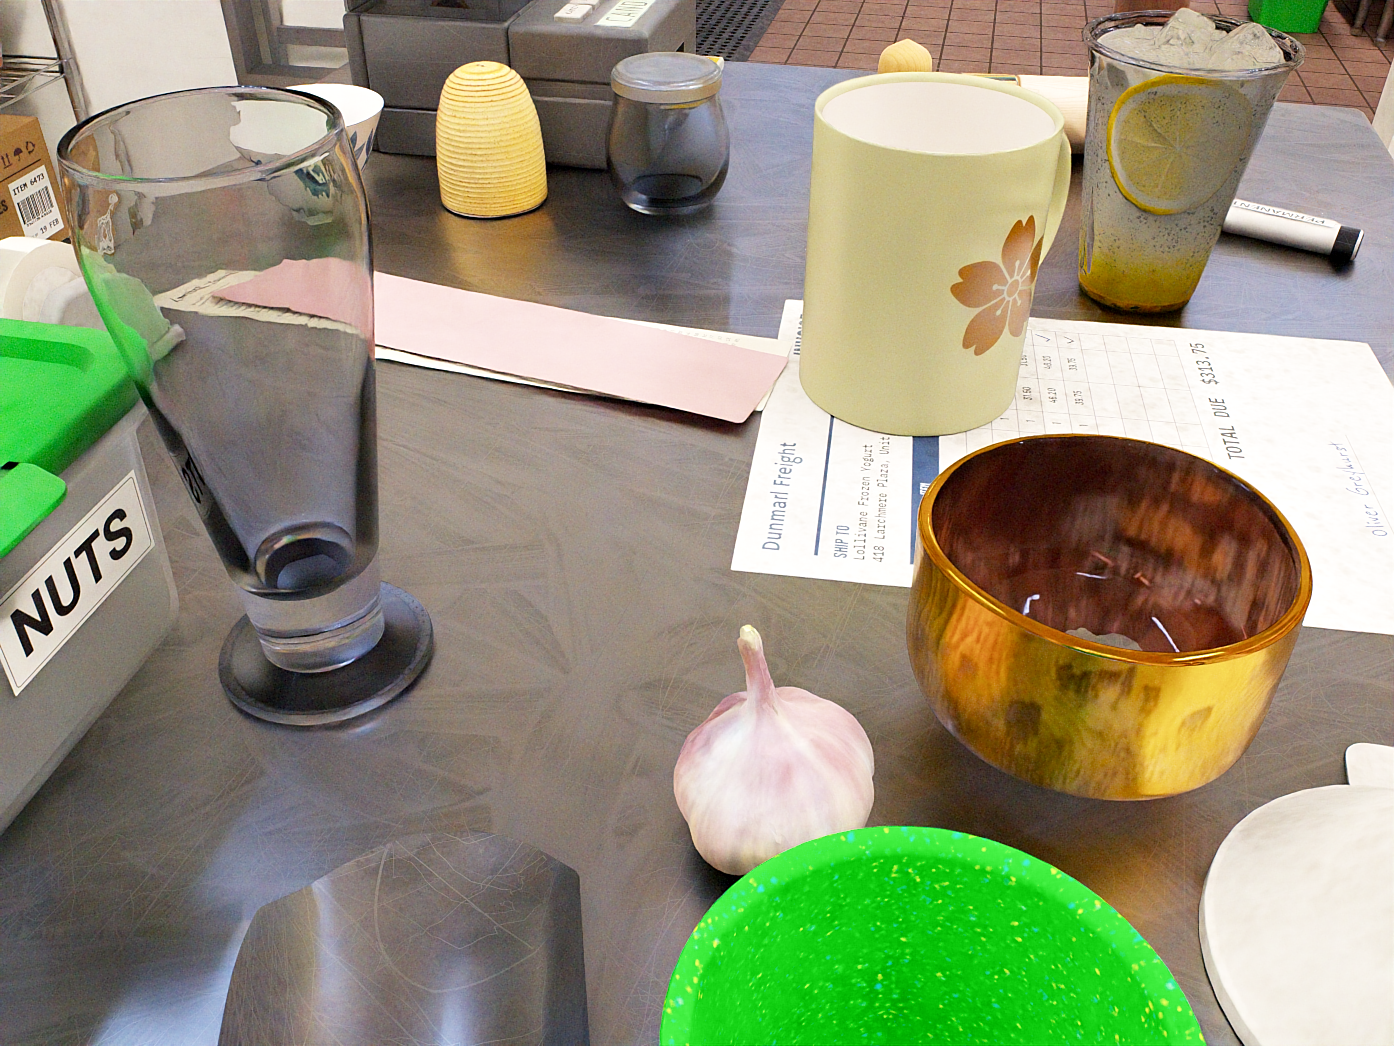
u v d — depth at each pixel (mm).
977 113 518
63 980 313
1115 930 205
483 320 594
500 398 540
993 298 481
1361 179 746
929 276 470
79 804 359
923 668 348
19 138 2287
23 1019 304
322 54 2216
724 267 645
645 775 368
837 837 219
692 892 335
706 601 432
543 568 446
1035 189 462
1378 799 318
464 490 485
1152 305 598
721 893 335
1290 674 402
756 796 316
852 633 418
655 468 497
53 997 309
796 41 4072
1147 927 326
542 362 561
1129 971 201
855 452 506
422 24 721
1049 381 551
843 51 3982
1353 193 728
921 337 486
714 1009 206
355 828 352
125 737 380
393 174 750
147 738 380
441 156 687
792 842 315
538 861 337
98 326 508
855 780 323
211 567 447
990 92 510
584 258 654
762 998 222
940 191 449
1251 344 579
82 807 358
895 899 224
